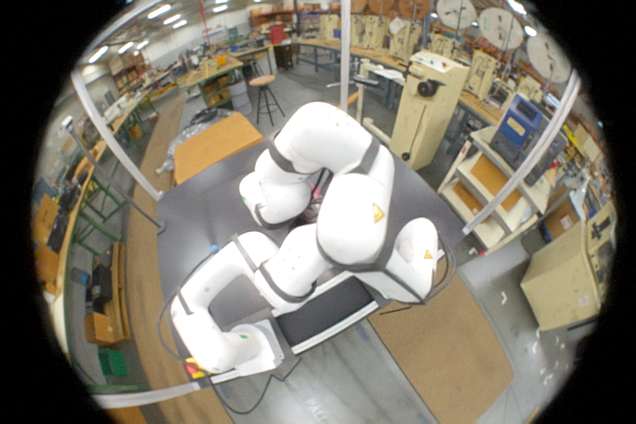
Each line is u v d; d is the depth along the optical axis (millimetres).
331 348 1098
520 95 567
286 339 497
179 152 1178
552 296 705
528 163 308
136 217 1704
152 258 1426
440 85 972
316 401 887
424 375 923
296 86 3193
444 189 1557
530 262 1187
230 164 892
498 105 1627
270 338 441
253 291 576
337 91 2977
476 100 1542
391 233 205
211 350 233
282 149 236
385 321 1172
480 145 965
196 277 291
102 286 944
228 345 268
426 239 321
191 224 714
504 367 773
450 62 905
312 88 3090
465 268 1322
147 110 4269
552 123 178
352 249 189
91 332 651
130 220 1685
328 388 942
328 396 908
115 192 2032
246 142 1143
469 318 1097
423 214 706
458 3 806
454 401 741
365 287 576
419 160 1712
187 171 1044
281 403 872
